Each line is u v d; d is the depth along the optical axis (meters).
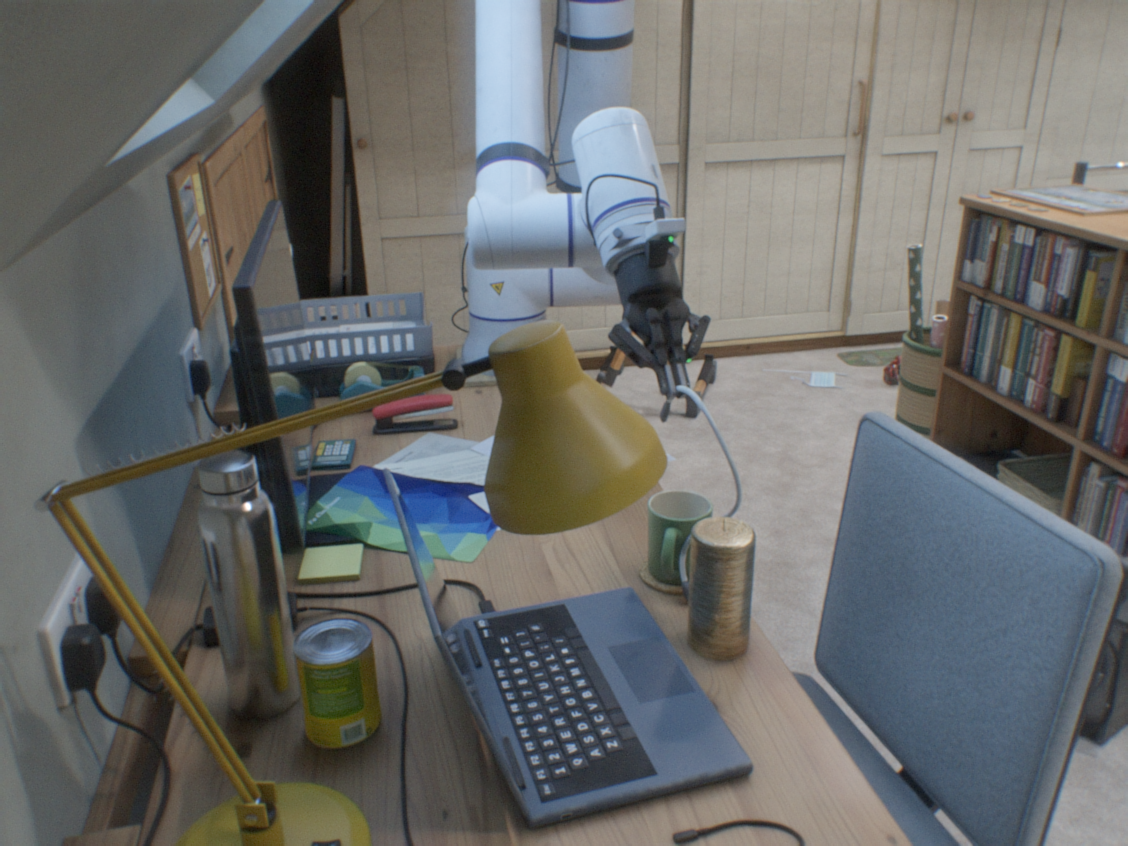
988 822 1.113
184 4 0.448
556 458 0.587
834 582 1.382
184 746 0.942
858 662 1.333
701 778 0.870
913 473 1.199
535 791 0.855
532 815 0.830
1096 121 4.135
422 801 0.868
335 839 0.790
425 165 3.611
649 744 0.907
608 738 0.916
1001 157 4.105
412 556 0.837
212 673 1.047
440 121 3.562
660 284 1.104
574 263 1.304
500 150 1.289
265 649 0.946
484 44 1.374
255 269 1.045
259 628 0.935
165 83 0.664
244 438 0.632
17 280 0.862
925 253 4.196
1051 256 2.450
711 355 3.849
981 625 1.102
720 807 0.855
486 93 1.338
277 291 1.217
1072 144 4.153
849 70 3.845
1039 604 1.015
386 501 1.406
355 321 2.024
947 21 3.828
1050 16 3.904
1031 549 1.022
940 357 3.025
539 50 1.392
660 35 3.664
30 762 0.787
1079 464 2.415
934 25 3.823
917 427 3.153
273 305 1.150
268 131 3.367
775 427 3.507
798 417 3.591
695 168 3.856
